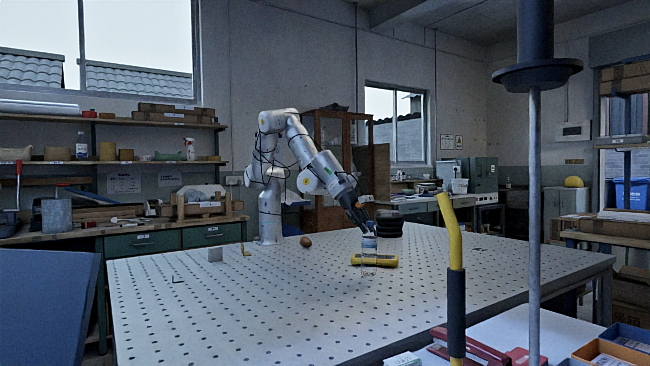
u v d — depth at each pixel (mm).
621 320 1859
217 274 1379
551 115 4959
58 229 2107
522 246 1767
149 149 2983
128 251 2290
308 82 3850
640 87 1890
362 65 4273
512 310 977
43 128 2586
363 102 4292
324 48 3959
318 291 1170
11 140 2489
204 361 753
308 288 1201
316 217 3533
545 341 803
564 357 735
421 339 877
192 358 766
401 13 3895
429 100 4982
